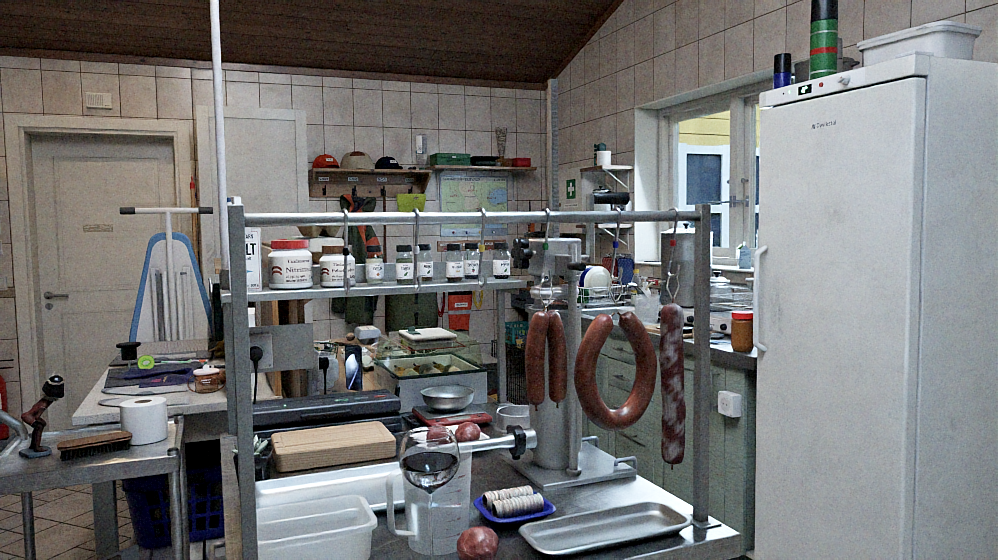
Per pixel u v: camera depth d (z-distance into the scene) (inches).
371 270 72.43
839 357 86.90
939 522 82.15
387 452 62.65
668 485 125.48
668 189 174.26
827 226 87.78
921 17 102.41
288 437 63.84
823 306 88.86
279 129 167.80
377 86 197.13
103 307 181.79
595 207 175.25
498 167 202.05
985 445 84.38
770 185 96.39
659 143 173.90
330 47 181.60
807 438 92.15
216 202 163.61
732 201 149.97
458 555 42.54
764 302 98.34
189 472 85.12
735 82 141.70
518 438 57.00
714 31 143.83
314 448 60.54
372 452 62.14
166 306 124.34
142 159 183.03
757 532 101.48
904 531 80.03
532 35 188.17
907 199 77.59
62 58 168.13
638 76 169.58
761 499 100.45
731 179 150.53
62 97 169.17
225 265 69.21
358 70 194.50
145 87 175.65
